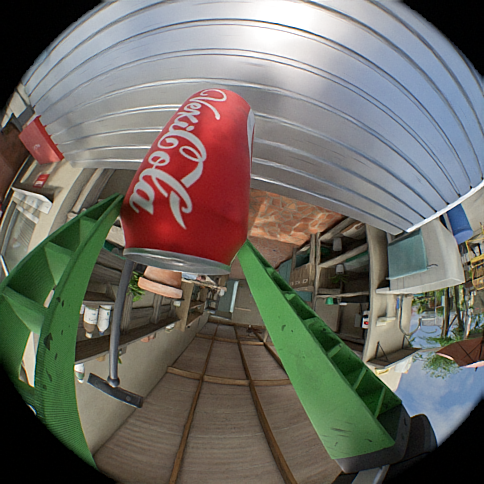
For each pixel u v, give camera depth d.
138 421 0.492
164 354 1.670
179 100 0.173
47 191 0.303
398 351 0.647
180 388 1.391
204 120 0.058
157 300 1.379
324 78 0.119
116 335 0.174
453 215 0.555
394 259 0.673
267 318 0.058
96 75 0.075
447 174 0.146
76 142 0.208
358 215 0.378
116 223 0.407
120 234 0.377
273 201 1.563
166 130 0.056
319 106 0.165
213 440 0.575
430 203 0.231
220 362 2.667
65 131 0.156
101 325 0.480
